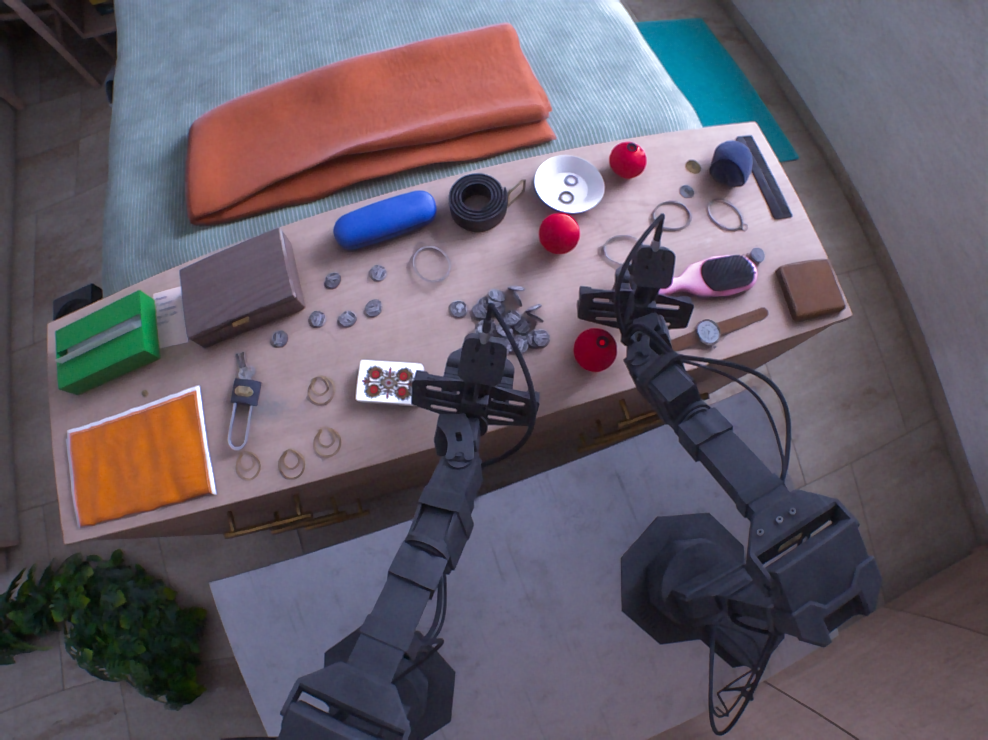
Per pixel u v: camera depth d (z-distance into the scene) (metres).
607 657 0.763
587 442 1.506
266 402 0.747
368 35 1.145
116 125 1.082
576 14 1.169
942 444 1.520
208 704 1.286
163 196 1.027
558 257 0.808
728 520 0.816
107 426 0.724
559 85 1.117
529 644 0.767
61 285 1.590
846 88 1.509
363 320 0.779
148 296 0.760
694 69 1.844
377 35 1.147
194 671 1.248
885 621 1.219
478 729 0.731
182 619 1.256
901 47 1.249
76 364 0.702
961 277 1.308
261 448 0.732
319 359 0.764
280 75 1.116
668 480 0.830
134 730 1.253
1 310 1.521
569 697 0.746
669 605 0.707
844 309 0.804
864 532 1.450
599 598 0.785
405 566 0.475
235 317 0.720
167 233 0.997
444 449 0.605
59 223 1.652
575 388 0.762
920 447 1.517
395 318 0.781
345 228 0.771
